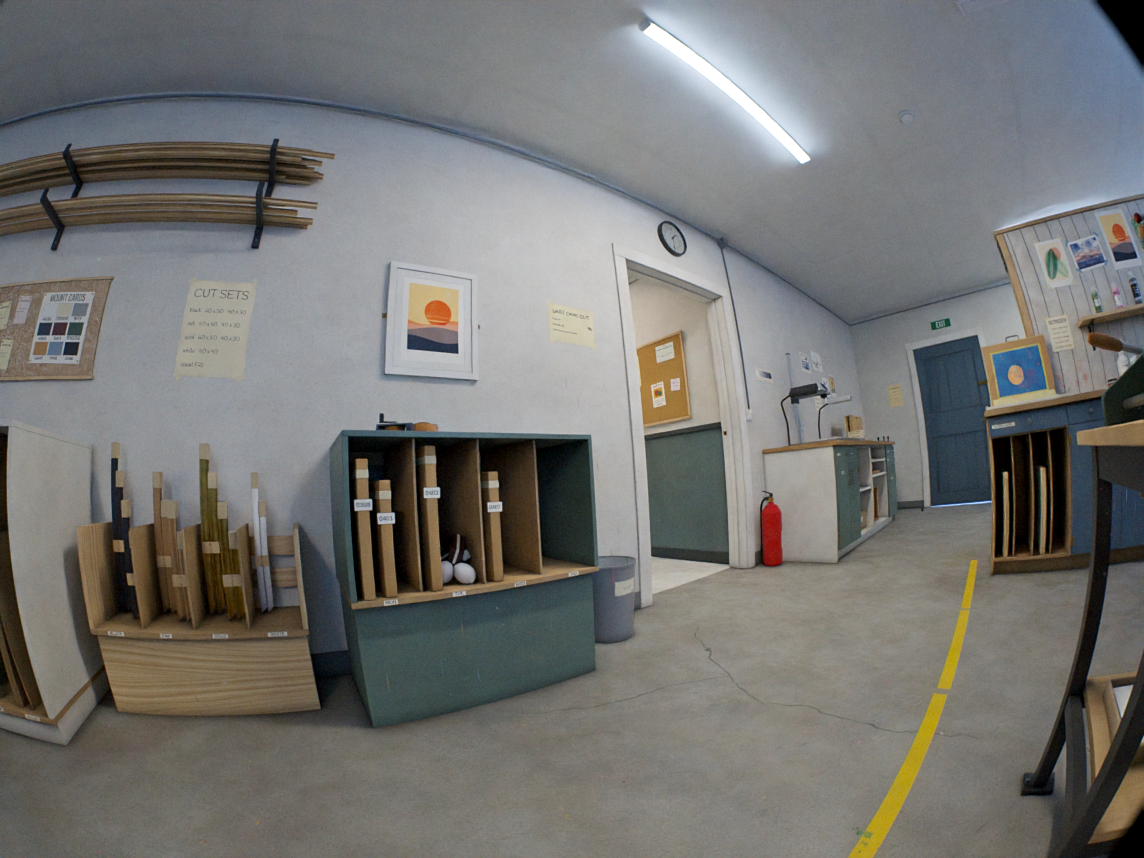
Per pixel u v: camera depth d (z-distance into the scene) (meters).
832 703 0.925
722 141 2.090
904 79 1.191
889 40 0.985
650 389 3.854
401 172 1.790
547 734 1.041
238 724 0.893
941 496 3.926
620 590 1.776
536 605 1.391
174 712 0.820
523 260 2.117
